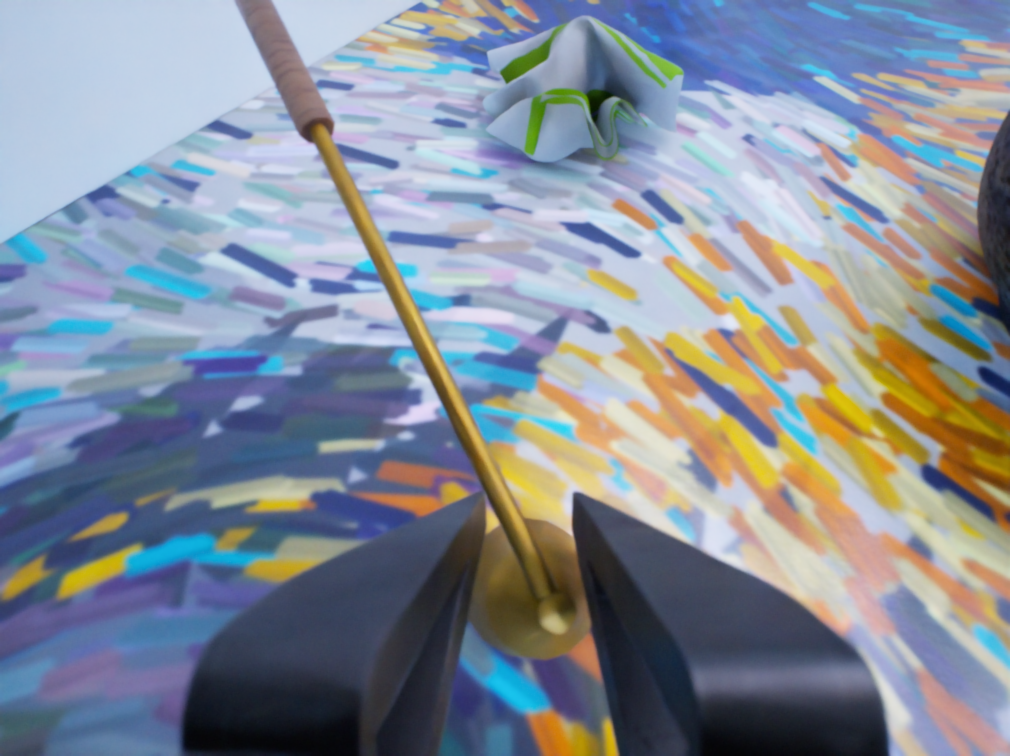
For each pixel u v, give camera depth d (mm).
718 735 64
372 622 76
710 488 254
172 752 198
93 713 204
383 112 406
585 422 272
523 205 355
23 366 285
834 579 233
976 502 252
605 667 111
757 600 81
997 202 260
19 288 312
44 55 306
